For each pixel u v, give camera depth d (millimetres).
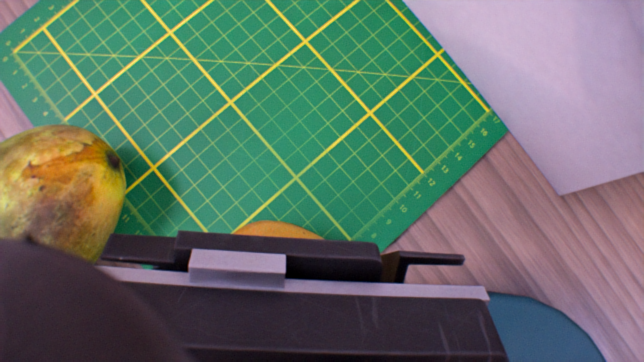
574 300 255
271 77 255
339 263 125
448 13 230
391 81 260
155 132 247
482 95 251
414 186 253
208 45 255
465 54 240
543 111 218
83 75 247
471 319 116
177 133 247
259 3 260
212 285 117
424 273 250
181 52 253
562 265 257
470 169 259
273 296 116
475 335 112
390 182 252
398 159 254
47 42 248
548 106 213
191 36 254
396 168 254
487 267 253
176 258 121
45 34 249
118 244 125
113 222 205
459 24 229
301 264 124
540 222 259
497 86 235
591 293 256
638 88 164
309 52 258
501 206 258
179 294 113
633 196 265
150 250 124
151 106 248
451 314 117
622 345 253
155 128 247
